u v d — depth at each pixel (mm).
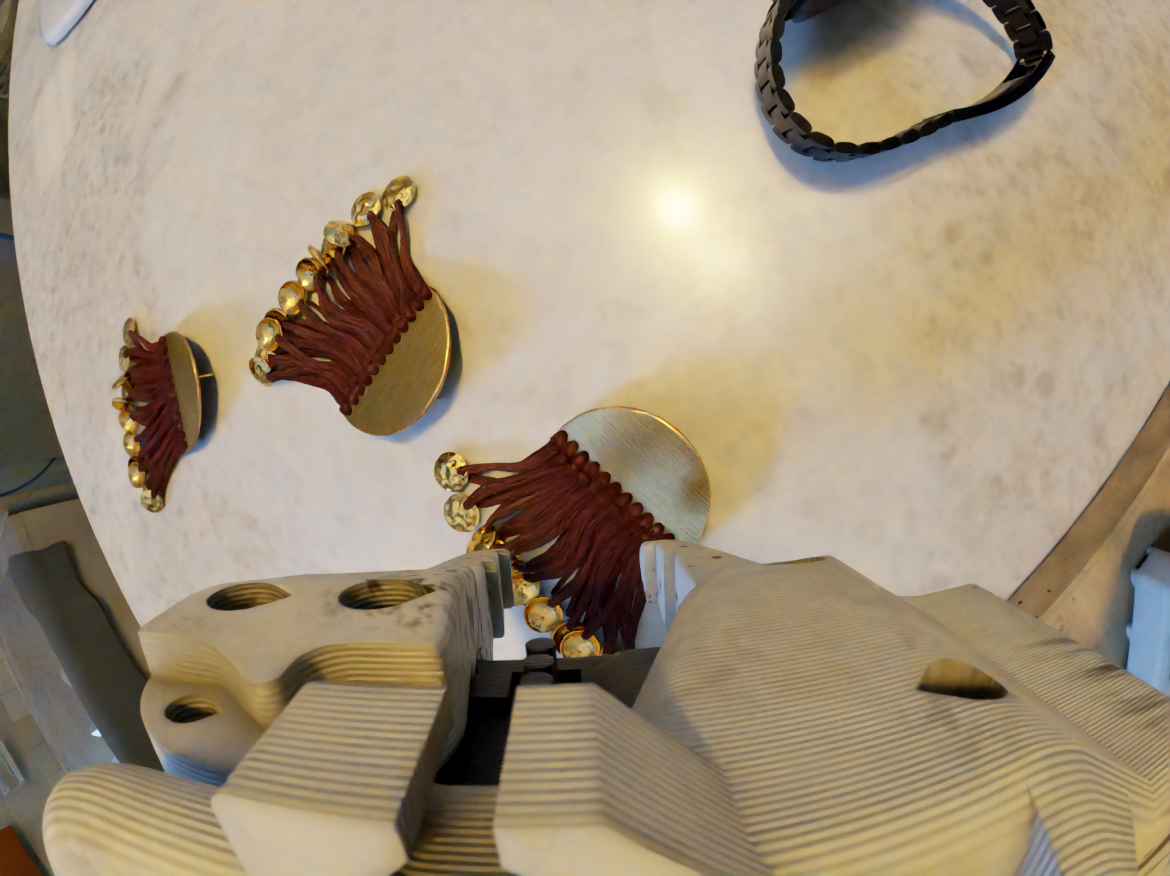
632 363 128
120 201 159
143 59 154
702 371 125
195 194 150
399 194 132
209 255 150
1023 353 108
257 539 155
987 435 112
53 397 179
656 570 101
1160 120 85
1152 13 76
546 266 129
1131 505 89
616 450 124
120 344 163
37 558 994
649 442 121
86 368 170
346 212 138
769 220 118
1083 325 103
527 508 133
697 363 125
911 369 115
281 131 141
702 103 118
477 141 129
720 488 127
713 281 122
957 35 101
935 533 117
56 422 179
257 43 141
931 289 112
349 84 135
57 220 172
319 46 136
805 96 113
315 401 145
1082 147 96
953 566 117
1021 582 113
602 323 128
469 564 91
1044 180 101
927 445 116
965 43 101
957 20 100
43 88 176
